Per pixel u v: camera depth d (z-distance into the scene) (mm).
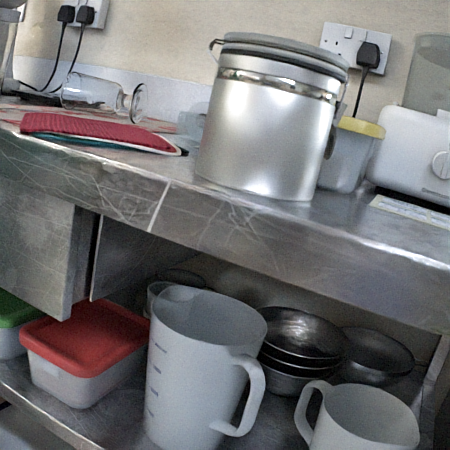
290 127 402
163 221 417
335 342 799
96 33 1191
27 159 479
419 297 334
